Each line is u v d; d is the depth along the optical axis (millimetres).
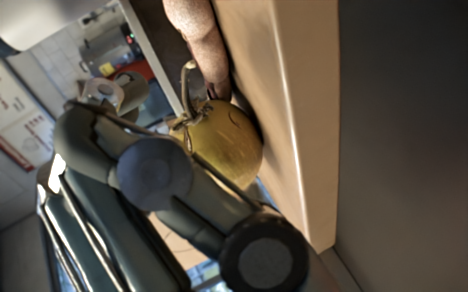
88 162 84
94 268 104
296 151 191
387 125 435
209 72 217
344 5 595
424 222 353
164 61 344
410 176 388
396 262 338
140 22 309
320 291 88
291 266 87
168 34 329
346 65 510
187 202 86
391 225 362
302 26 131
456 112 420
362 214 378
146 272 86
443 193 366
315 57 146
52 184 107
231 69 238
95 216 94
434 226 348
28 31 129
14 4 116
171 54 343
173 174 85
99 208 95
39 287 2540
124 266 88
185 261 656
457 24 511
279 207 362
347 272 344
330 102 172
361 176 404
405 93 457
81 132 83
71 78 2296
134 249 90
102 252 91
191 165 85
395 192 382
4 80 2051
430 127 418
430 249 335
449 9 536
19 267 2688
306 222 268
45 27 133
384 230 361
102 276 103
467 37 490
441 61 475
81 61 2076
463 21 513
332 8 131
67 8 131
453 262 320
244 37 167
